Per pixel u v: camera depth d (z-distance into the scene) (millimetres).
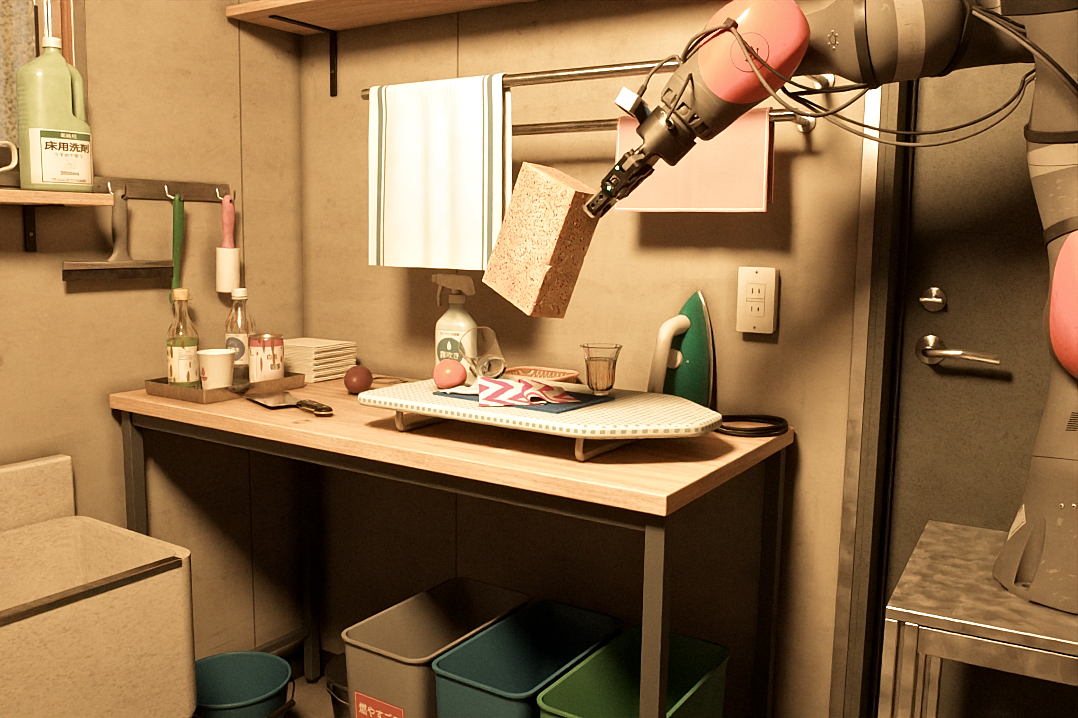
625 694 1713
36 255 1772
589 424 1351
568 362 1948
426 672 1592
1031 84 1505
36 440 1801
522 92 1944
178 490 2091
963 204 1580
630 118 1678
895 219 1588
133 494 1927
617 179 1262
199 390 1804
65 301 1829
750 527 1762
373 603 2337
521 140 1957
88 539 1790
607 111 1840
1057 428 1194
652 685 1284
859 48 1155
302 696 2353
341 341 2197
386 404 1542
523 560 2064
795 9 1155
